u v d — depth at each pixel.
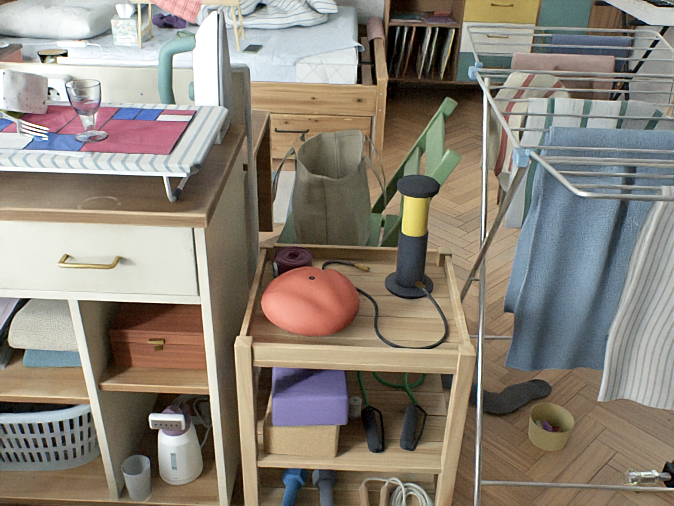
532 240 1.328
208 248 1.158
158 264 1.154
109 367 1.364
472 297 2.423
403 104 4.360
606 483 1.702
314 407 1.291
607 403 1.958
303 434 1.315
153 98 1.427
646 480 1.674
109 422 1.401
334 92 3.238
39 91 1.182
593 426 1.875
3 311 1.434
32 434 1.464
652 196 0.863
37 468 1.540
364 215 1.708
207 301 1.195
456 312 1.309
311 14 3.716
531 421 1.790
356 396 1.443
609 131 1.223
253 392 1.239
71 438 1.620
